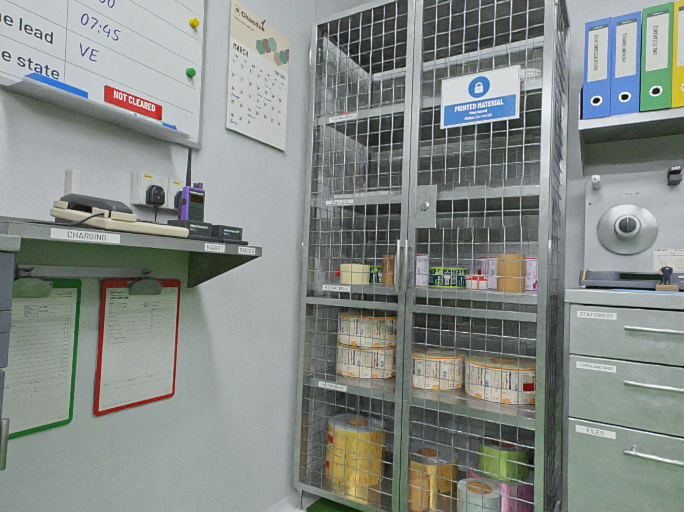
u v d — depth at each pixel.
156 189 1.175
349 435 1.676
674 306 1.058
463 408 1.417
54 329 1.010
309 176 1.734
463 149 1.985
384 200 1.596
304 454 1.720
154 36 1.212
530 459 1.784
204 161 1.382
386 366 1.739
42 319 0.989
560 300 1.680
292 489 1.784
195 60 1.329
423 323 2.039
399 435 1.490
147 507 1.232
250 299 1.563
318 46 1.762
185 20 1.298
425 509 1.522
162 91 1.235
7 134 0.940
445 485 1.653
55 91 0.937
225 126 1.454
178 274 1.305
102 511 1.125
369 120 1.760
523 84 1.374
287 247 1.736
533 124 1.741
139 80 1.176
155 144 1.236
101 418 1.118
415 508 1.518
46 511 1.015
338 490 1.633
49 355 1.003
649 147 1.636
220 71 1.434
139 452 1.208
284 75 1.689
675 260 1.486
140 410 1.208
